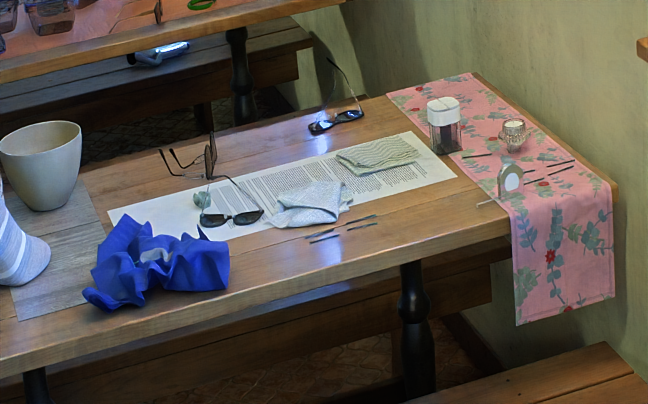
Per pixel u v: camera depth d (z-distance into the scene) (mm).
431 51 4422
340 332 3801
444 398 3293
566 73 3540
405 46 4643
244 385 4538
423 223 3210
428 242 3150
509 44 3845
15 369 2959
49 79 5454
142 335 3017
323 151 3615
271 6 4639
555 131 3654
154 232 3349
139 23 4664
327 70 5549
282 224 3293
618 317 3478
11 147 3573
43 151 3613
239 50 5014
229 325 3713
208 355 3719
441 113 3469
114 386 3670
